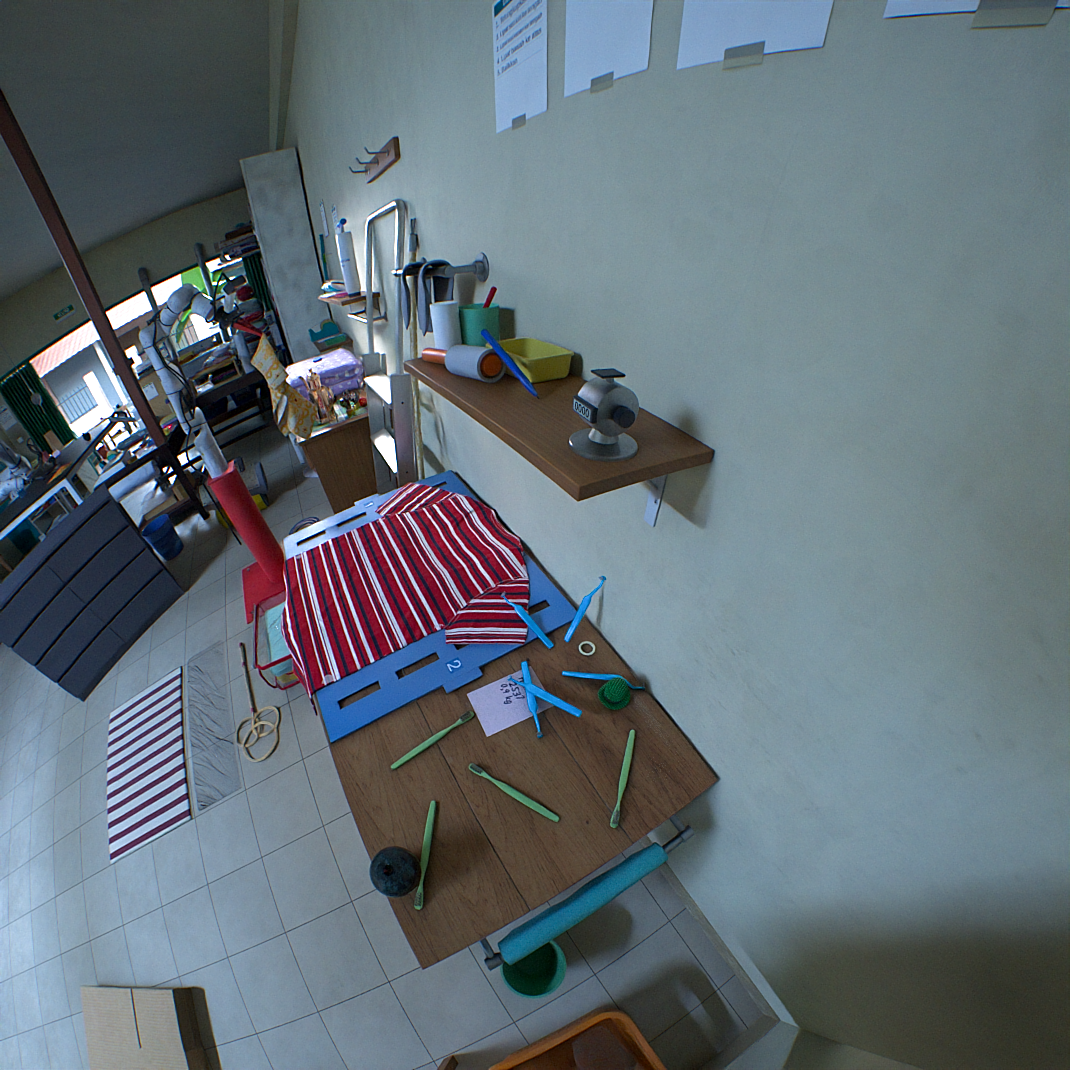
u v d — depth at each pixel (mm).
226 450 3069
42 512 2398
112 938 879
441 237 553
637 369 408
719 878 852
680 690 678
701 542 475
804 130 99
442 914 547
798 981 678
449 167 390
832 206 133
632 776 675
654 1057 740
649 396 419
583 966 1053
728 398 332
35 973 649
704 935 1092
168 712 1476
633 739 706
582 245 343
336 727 707
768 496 355
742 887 765
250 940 1013
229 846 1189
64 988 673
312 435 1276
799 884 570
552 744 707
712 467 399
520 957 567
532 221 369
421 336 909
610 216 285
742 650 498
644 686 762
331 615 851
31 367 1759
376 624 837
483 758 691
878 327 174
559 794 658
